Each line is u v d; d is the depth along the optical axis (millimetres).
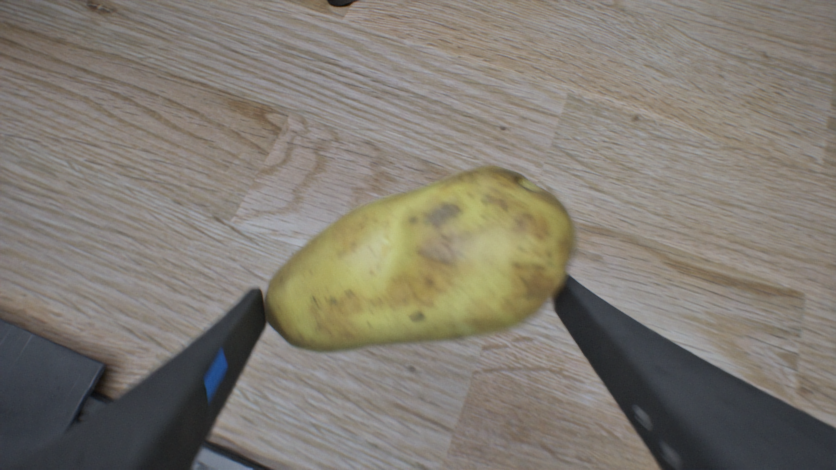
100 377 418
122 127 499
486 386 418
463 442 403
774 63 530
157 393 107
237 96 512
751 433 86
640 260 456
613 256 457
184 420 105
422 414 410
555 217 140
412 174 483
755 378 421
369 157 489
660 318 438
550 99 513
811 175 486
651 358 111
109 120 501
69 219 465
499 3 555
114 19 544
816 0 559
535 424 408
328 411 410
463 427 407
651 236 464
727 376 103
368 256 141
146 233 461
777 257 458
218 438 403
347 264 141
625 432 407
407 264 136
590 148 494
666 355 112
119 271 449
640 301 443
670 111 509
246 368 421
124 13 547
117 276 447
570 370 423
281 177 481
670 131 501
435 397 415
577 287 152
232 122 501
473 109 508
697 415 92
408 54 531
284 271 160
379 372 421
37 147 490
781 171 487
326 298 144
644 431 108
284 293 154
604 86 519
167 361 121
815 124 505
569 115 507
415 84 518
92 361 387
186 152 490
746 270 453
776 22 549
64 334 430
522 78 522
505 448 402
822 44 539
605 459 400
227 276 448
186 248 457
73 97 510
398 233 140
